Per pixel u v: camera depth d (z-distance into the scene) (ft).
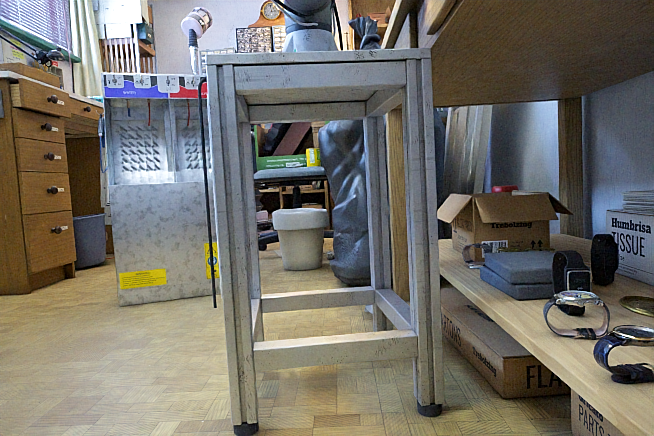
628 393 1.338
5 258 6.333
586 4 2.059
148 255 5.425
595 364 1.550
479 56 2.851
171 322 4.580
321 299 3.516
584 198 4.904
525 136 6.335
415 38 2.981
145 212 5.391
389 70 2.340
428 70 2.353
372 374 3.075
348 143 5.421
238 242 2.315
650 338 1.352
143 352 3.753
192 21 10.609
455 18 2.146
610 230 2.918
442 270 3.341
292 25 2.780
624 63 3.261
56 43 10.562
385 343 2.432
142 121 6.177
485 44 2.598
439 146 5.285
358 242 5.459
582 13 2.174
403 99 2.437
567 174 4.735
